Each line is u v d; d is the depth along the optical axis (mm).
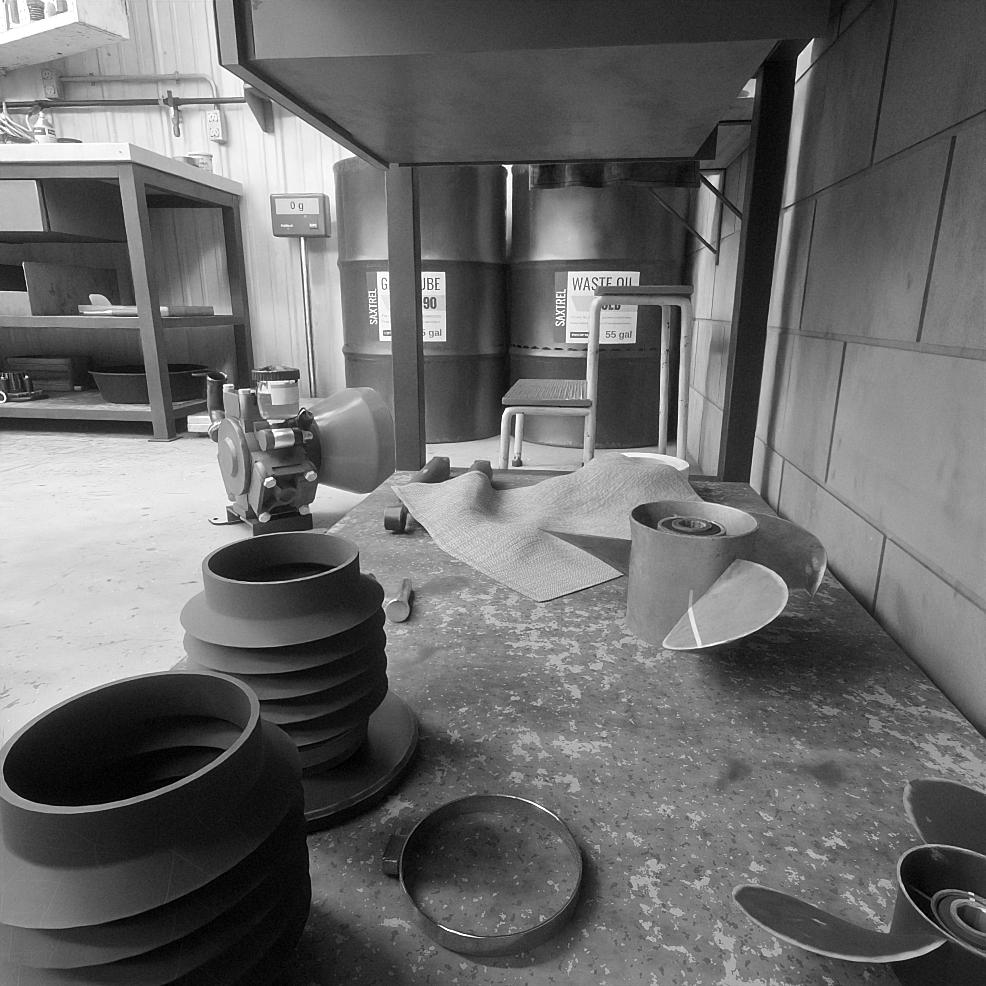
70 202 2278
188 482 1776
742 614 539
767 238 1132
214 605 419
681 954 340
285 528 1354
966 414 622
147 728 348
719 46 606
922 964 314
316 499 1627
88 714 318
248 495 1332
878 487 795
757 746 498
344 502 1604
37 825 245
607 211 2019
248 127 2675
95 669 871
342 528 975
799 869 391
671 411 2341
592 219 2030
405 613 685
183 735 348
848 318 903
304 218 2621
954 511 635
